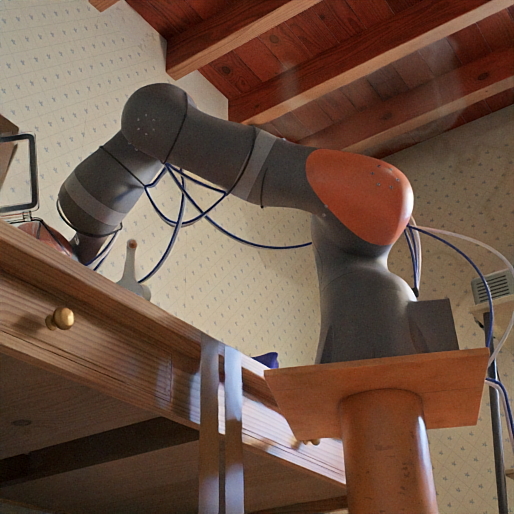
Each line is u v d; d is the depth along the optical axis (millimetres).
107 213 1413
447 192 3391
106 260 2260
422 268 3299
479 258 3155
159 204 2598
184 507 1704
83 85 2445
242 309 2846
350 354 1154
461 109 3404
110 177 1393
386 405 1141
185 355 1210
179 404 1156
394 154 3669
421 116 3189
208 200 2892
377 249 1353
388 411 1136
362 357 1139
